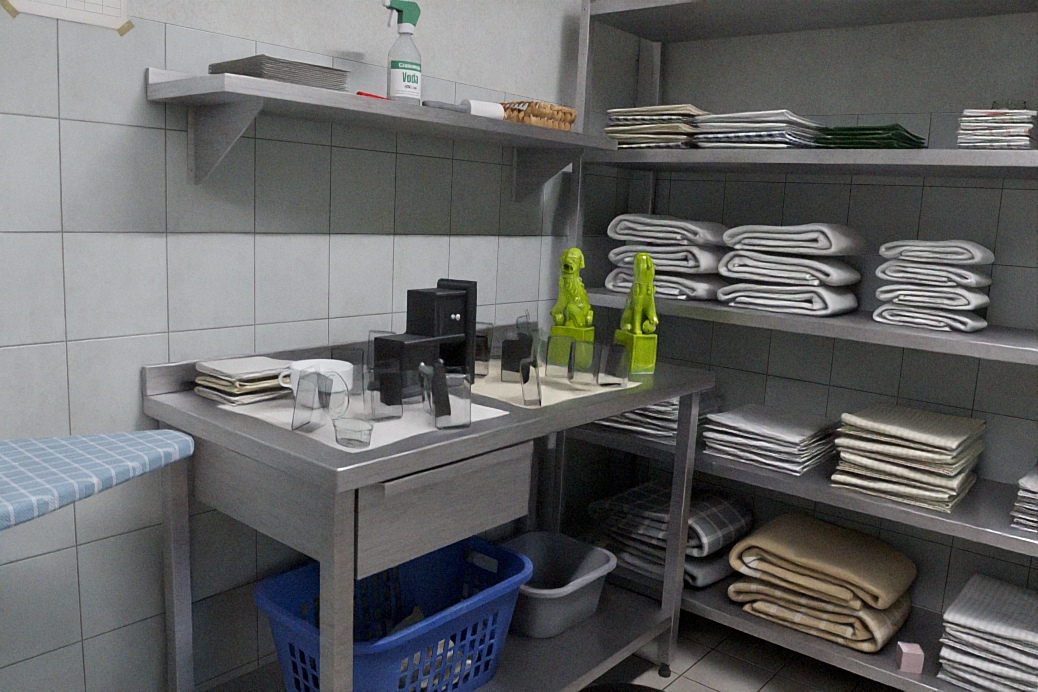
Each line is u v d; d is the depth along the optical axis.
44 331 1.463
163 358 1.647
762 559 2.283
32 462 1.186
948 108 2.200
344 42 1.880
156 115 1.563
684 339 2.782
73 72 1.435
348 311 1.994
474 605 1.713
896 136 1.972
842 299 2.174
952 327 1.986
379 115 1.653
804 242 2.131
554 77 2.477
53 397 1.491
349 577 1.318
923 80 2.233
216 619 1.827
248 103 1.492
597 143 2.200
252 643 1.912
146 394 1.608
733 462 2.261
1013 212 2.118
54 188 1.441
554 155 2.291
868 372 2.400
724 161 2.151
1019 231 2.113
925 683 1.950
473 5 2.176
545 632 2.088
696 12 2.271
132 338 1.591
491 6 2.228
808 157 2.008
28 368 1.450
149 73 1.527
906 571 2.223
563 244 2.617
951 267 1.948
